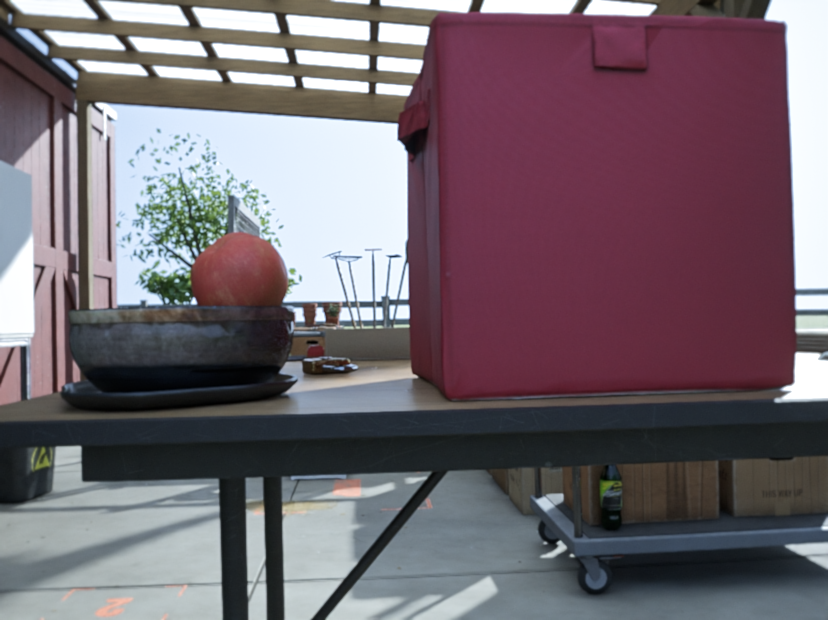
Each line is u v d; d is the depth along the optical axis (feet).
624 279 1.894
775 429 1.949
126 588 7.793
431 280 2.154
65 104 19.746
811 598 7.074
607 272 1.890
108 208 23.257
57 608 7.252
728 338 1.920
